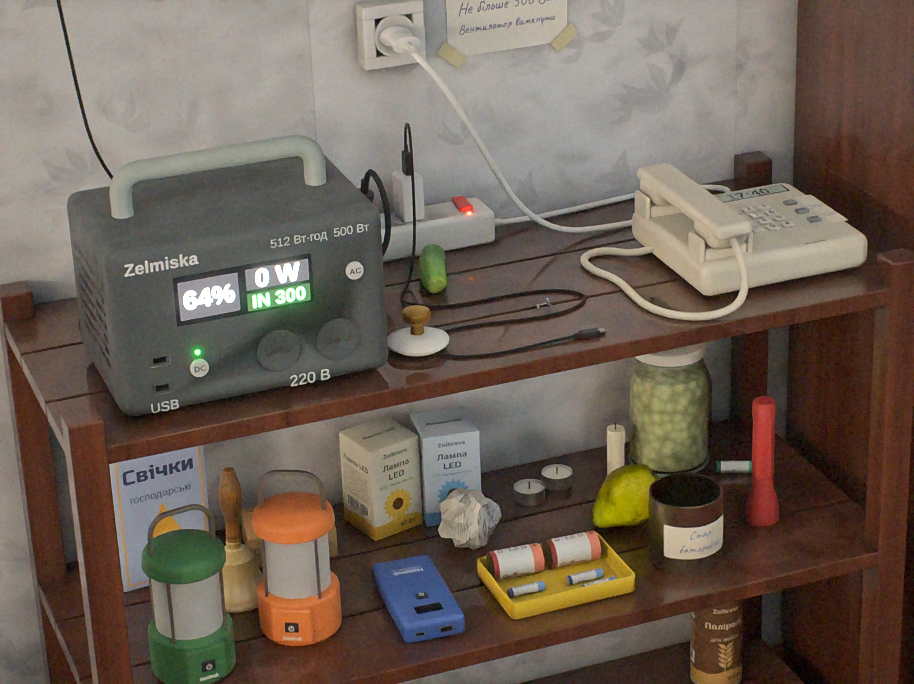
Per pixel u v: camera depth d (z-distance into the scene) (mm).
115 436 2253
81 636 2542
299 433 2746
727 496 2777
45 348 2444
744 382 2907
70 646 2524
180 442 2262
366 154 2637
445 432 2698
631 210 2738
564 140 2725
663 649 3062
